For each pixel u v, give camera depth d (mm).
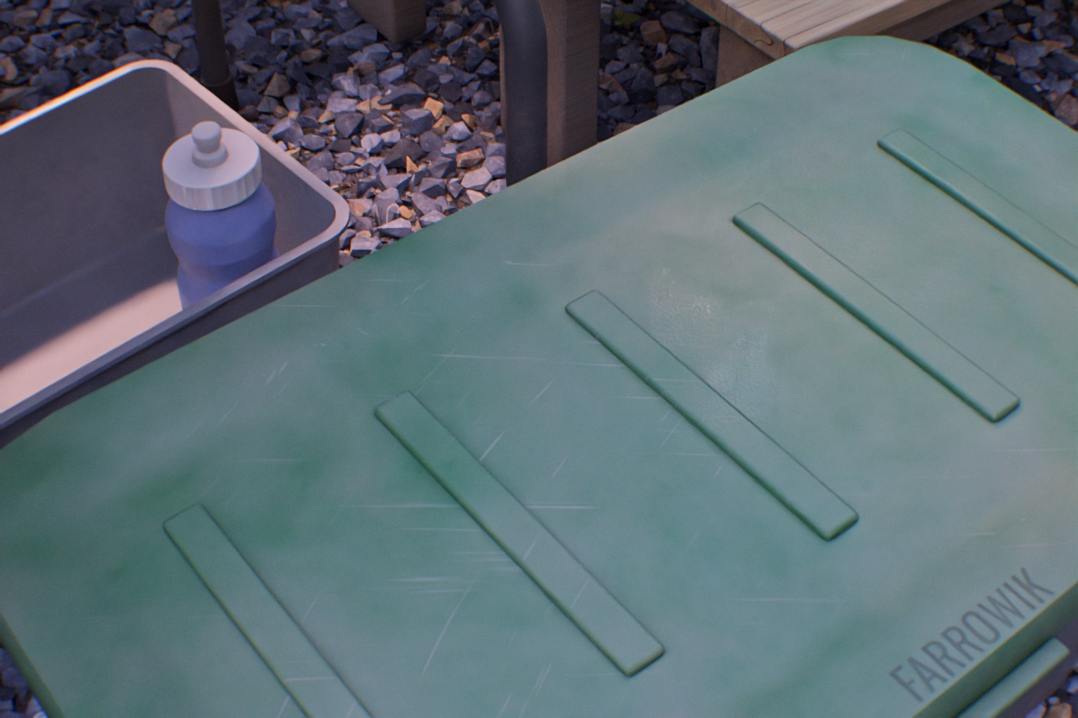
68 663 587
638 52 1429
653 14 1478
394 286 739
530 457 672
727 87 855
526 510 646
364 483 661
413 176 1304
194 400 686
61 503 644
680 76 1417
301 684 584
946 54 883
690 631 609
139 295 1188
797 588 623
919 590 622
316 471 666
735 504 654
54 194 1154
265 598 613
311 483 661
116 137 1169
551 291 746
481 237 764
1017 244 774
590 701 586
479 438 680
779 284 751
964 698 591
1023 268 761
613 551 637
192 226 997
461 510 651
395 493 657
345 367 709
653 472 667
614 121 1365
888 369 711
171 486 659
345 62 1421
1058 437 681
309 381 703
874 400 697
